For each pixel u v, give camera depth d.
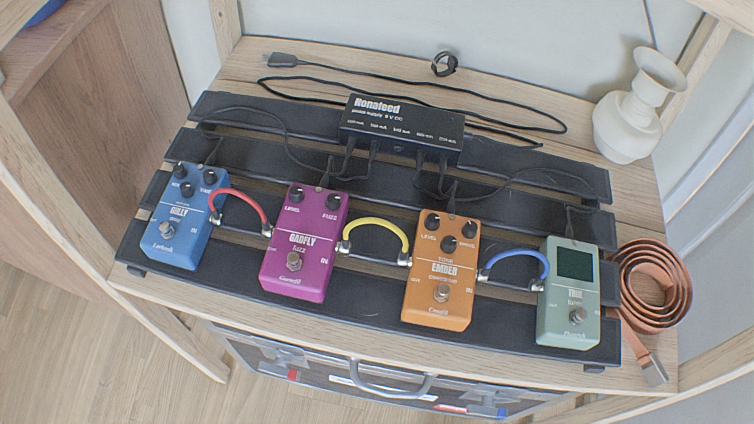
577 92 0.705
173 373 1.010
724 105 0.614
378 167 0.545
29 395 0.897
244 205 0.504
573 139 0.643
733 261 0.634
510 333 0.446
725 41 0.512
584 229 0.520
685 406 0.650
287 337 0.460
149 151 0.794
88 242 0.425
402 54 0.726
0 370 0.912
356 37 0.712
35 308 1.039
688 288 0.500
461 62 0.714
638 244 0.521
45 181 0.335
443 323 0.424
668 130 0.710
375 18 0.672
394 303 0.456
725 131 0.645
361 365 0.637
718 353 0.385
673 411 0.683
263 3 0.675
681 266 0.516
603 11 0.559
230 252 0.472
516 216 0.523
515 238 0.543
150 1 0.648
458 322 0.416
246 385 1.019
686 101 0.582
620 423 0.871
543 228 0.517
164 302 0.468
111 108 0.635
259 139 0.558
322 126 0.574
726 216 0.689
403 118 0.542
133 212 0.778
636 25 0.559
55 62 0.464
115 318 1.065
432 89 0.672
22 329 0.996
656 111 0.642
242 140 0.554
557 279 0.441
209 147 0.545
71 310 1.056
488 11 0.618
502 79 0.701
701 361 0.414
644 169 0.627
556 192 0.586
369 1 0.646
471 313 0.455
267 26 0.717
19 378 0.916
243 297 0.449
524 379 0.450
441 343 0.468
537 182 0.554
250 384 1.021
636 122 0.576
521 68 0.695
